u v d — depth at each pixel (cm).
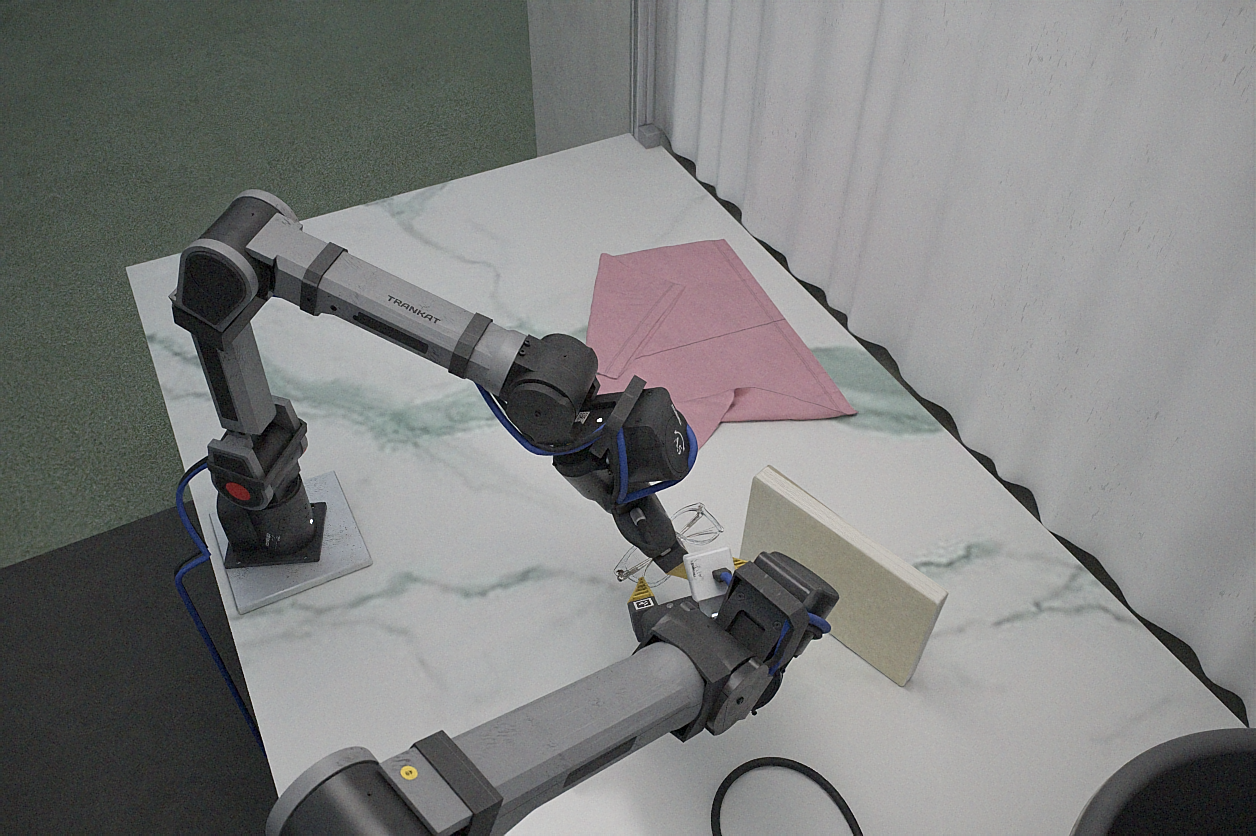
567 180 166.2
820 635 75.3
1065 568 113.4
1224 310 89.6
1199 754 73.1
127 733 179.8
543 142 232.7
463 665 105.1
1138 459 103.8
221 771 174.9
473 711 101.6
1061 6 94.0
